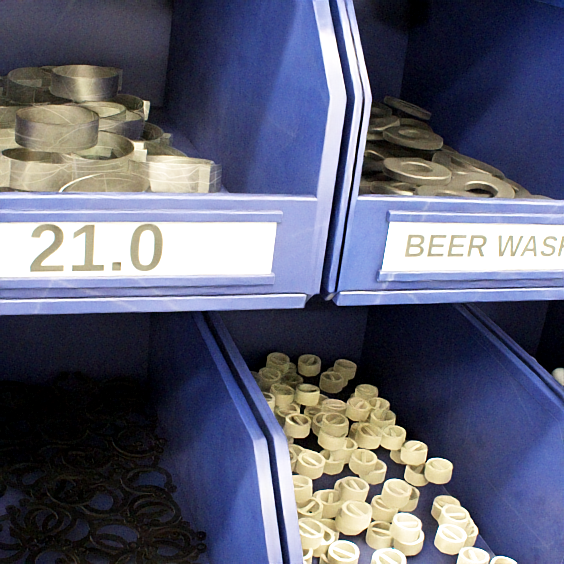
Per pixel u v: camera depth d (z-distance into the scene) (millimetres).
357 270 214
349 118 200
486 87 332
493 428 331
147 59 360
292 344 433
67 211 185
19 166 219
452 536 313
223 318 416
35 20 339
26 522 307
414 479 364
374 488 361
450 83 358
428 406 381
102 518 319
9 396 388
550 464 296
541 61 297
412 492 354
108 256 193
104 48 353
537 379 307
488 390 335
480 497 340
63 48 348
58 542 299
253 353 428
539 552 301
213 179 226
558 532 291
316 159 202
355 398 395
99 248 191
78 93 277
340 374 414
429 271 219
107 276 194
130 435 367
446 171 260
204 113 305
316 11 202
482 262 224
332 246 210
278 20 230
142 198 190
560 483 291
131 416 388
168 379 368
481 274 224
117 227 191
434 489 365
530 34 303
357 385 438
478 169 280
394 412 412
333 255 210
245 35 258
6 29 337
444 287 224
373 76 394
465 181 260
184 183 224
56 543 294
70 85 276
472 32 340
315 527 312
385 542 323
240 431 268
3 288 187
